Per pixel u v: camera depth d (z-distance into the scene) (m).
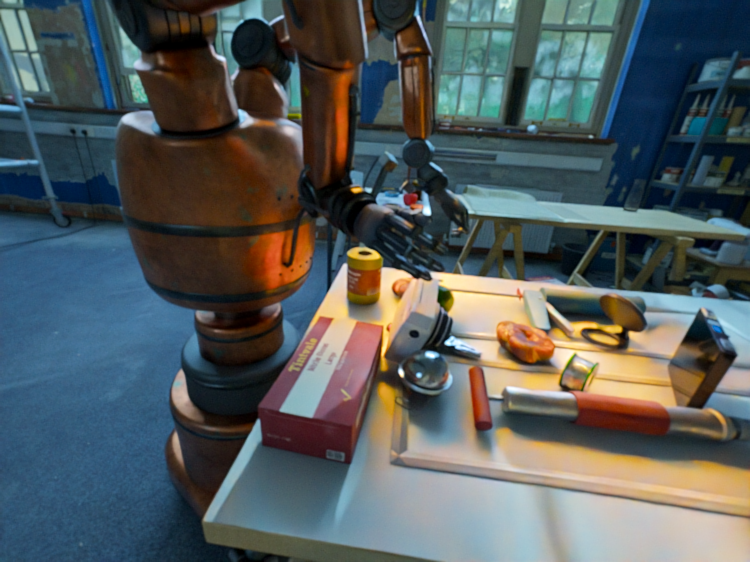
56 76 3.457
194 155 0.543
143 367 1.676
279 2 3.114
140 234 0.627
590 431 0.485
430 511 0.368
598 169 3.147
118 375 1.613
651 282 1.810
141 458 1.224
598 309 0.791
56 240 3.285
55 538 0.983
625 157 3.128
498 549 0.338
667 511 0.384
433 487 0.394
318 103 0.368
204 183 0.567
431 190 0.809
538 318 0.734
